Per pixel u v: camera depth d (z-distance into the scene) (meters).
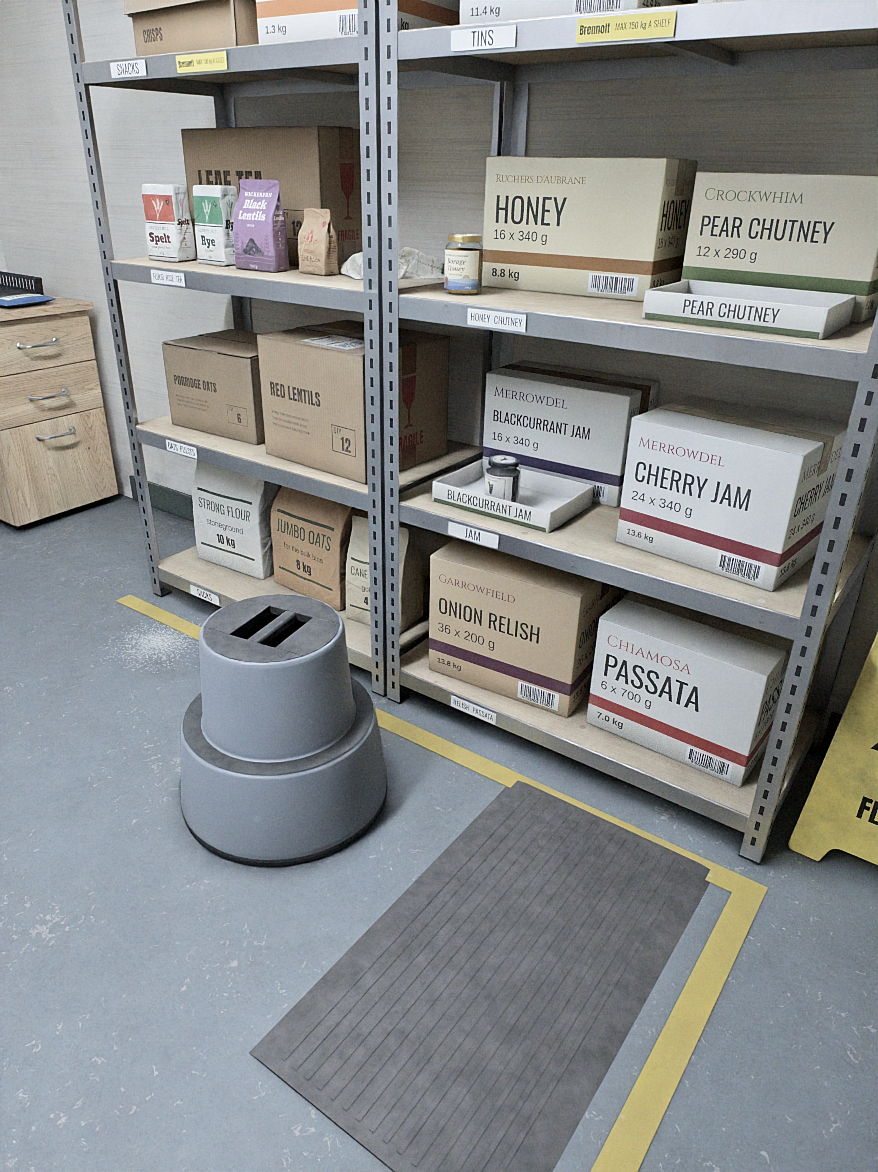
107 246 2.004
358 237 1.996
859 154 1.415
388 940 1.369
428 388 1.909
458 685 1.881
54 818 1.618
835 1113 1.127
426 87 1.843
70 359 2.818
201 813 1.522
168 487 3.006
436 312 1.515
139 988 1.286
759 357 1.210
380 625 1.917
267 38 1.584
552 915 1.418
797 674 1.352
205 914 1.416
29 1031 1.218
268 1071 1.171
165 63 1.683
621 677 1.661
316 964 1.331
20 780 1.716
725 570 1.440
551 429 1.755
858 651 1.731
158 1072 1.166
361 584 2.077
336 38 1.430
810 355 1.168
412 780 1.736
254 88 2.115
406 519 1.749
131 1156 1.065
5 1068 1.166
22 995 1.271
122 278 2.018
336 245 1.791
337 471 1.881
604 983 1.302
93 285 2.833
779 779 1.443
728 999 1.284
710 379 1.708
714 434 1.379
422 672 1.928
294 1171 1.053
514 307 1.430
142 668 2.105
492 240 1.629
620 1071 1.178
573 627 1.673
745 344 1.215
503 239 1.615
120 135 2.484
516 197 1.569
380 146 1.468
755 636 1.585
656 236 1.459
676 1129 1.107
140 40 1.838
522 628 1.743
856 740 1.481
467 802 1.679
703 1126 1.110
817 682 1.803
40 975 1.303
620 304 1.484
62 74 2.538
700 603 1.413
